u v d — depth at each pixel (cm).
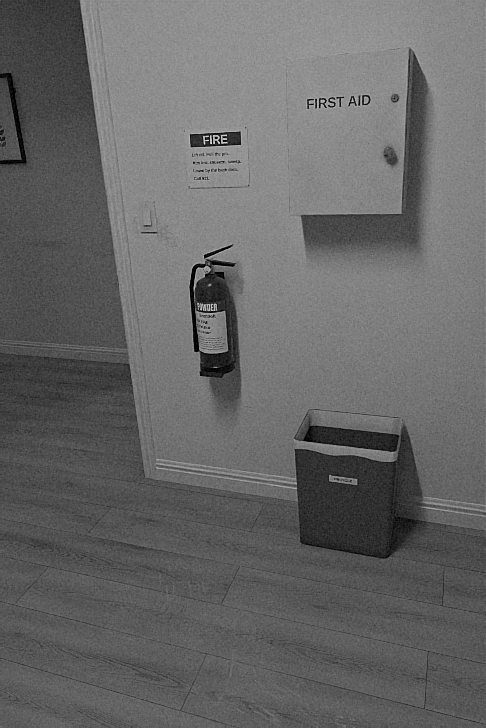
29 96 360.3
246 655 178.7
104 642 186.2
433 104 179.3
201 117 204.0
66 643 186.7
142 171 218.6
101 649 183.8
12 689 172.2
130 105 210.7
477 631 182.2
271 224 210.0
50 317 418.8
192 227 220.4
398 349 211.9
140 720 160.9
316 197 186.4
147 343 246.6
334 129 177.1
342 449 201.5
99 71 208.3
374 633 183.7
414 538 224.0
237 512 245.2
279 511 244.2
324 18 180.3
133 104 210.2
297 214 190.4
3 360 430.0
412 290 202.4
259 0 184.4
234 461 254.7
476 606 191.5
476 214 186.9
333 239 204.7
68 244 391.0
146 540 231.6
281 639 183.5
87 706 165.7
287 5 182.3
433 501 229.4
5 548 231.8
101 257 386.3
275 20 185.0
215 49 194.1
